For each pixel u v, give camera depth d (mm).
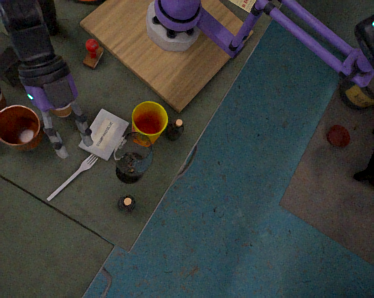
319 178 2051
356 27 542
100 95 898
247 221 1892
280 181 1996
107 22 934
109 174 852
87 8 951
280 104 2125
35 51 489
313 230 1964
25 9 463
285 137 2075
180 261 1762
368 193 2097
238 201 1910
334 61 671
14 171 808
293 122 2113
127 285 1681
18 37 479
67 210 811
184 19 865
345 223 2014
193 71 955
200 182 1889
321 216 1992
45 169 823
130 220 836
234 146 1988
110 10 945
